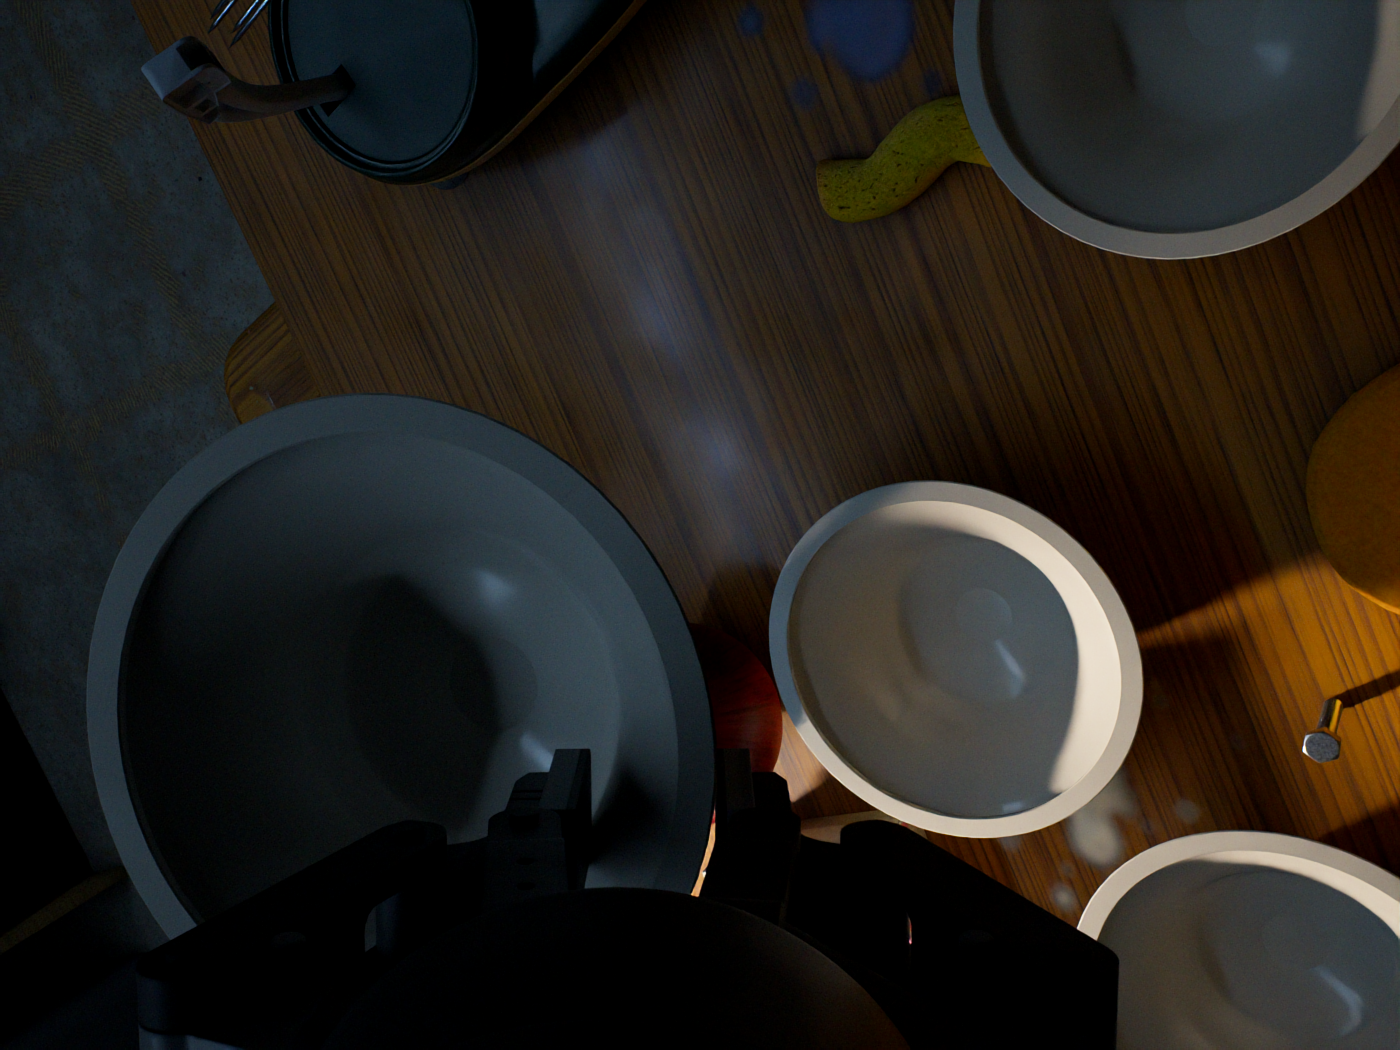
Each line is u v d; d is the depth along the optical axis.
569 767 0.278
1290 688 0.502
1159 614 0.514
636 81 0.544
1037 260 0.496
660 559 0.605
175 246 1.930
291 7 0.541
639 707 0.278
